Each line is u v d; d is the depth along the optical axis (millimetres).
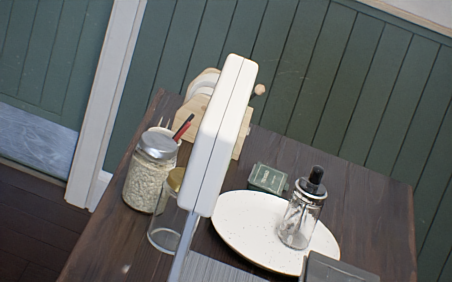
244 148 2393
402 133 3533
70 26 3697
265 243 2048
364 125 3542
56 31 3714
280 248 2050
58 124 3826
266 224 2113
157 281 1832
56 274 3410
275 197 2186
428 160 3553
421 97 3480
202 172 1256
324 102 3534
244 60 1460
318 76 3505
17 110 3828
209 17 3489
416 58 3436
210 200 1268
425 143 3533
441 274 3692
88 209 3807
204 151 1246
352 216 2284
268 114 3578
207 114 1273
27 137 3860
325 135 3575
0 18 3725
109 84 3615
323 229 2144
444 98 3469
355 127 3549
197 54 3539
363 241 2204
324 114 3549
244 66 1441
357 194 2384
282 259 2018
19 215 3628
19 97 3820
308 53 3483
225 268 1703
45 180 3878
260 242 2045
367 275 1814
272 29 3472
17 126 3850
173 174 1899
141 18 3535
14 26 3727
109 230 1919
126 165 2145
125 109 3647
